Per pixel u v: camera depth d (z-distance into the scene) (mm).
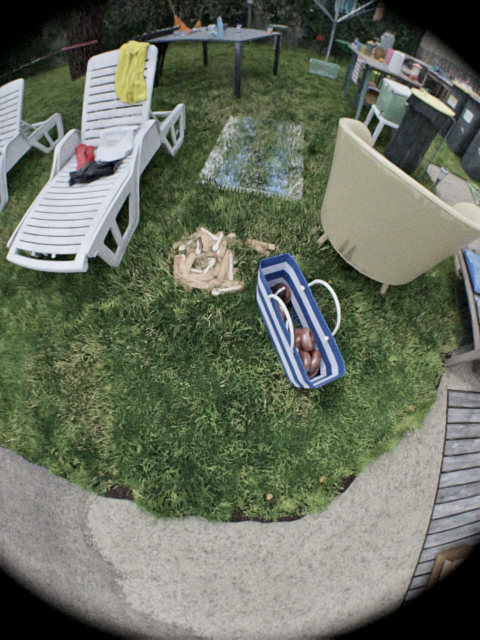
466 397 1053
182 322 1267
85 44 2629
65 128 2142
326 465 974
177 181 1661
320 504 909
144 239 1416
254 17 3478
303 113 2115
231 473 993
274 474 967
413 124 1269
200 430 1054
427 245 783
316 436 1051
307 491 926
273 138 1913
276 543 838
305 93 2414
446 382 1107
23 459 945
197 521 891
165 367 1181
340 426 1064
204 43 2541
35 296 1291
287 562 789
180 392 1137
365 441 998
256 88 2427
